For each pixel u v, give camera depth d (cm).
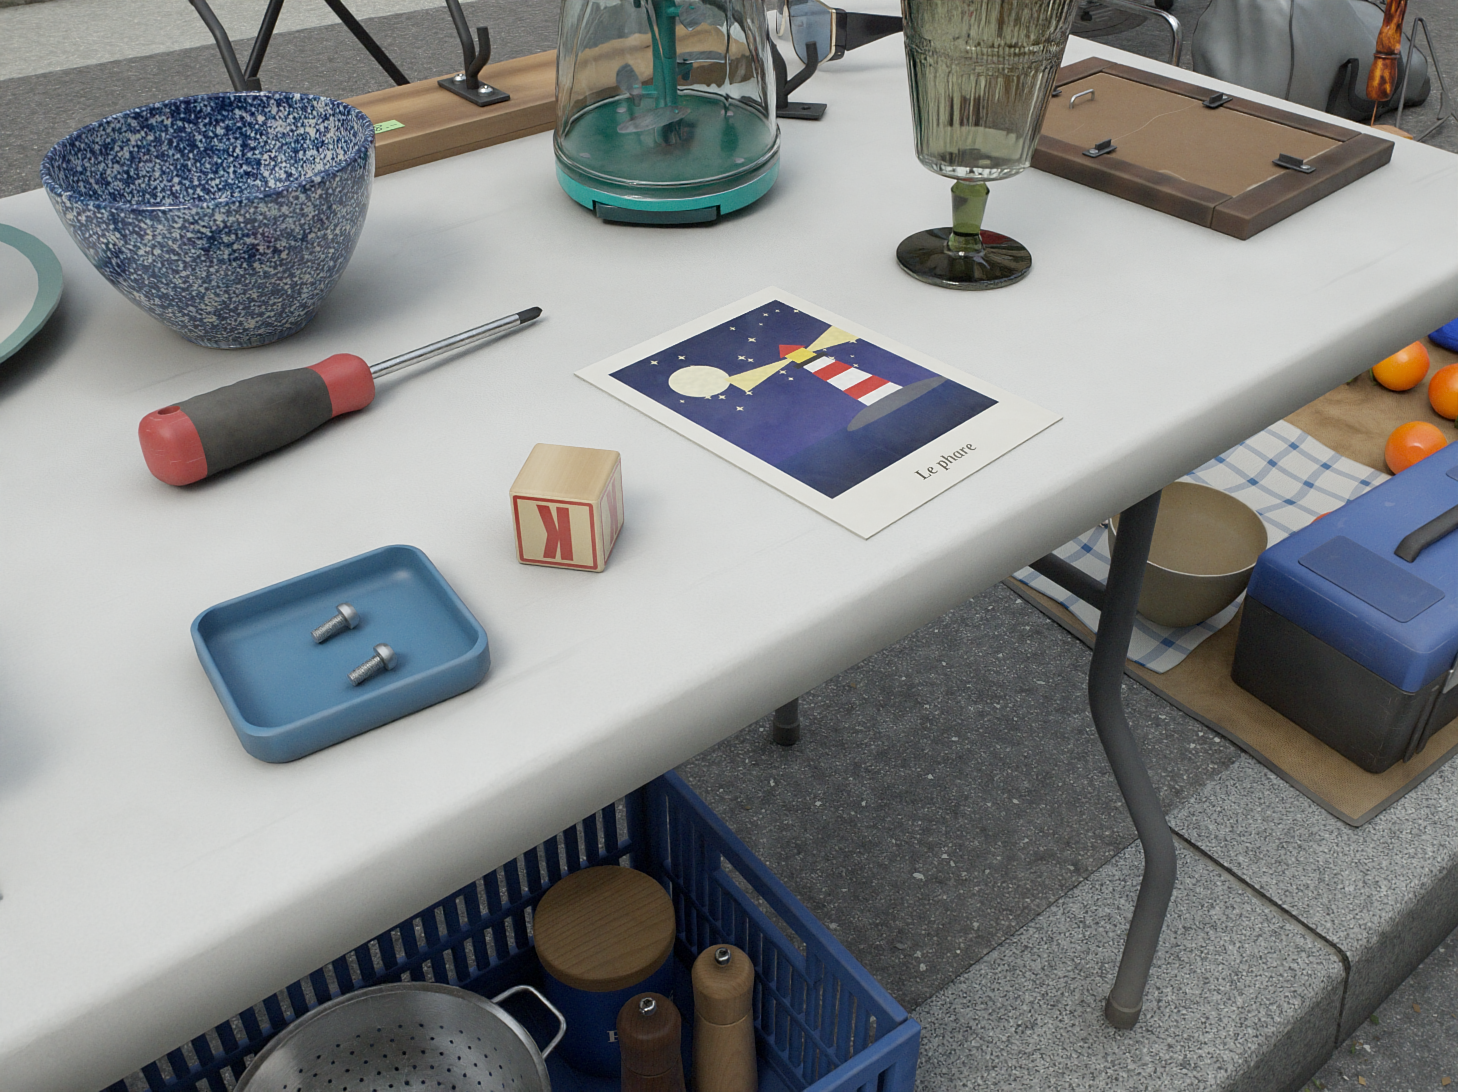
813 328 67.5
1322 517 151.5
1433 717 143.1
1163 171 81.1
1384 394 207.9
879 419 60.7
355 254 74.8
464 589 51.4
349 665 47.5
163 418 55.0
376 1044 110.2
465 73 89.2
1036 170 84.3
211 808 42.6
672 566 52.5
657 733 47.6
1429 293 72.7
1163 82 93.6
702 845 113.1
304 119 69.5
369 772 43.9
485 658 46.6
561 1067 117.2
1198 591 154.2
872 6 113.0
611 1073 115.6
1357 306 69.8
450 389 63.1
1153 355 65.6
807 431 59.9
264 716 45.5
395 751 44.6
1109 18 367.5
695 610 50.4
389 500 56.0
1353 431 199.4
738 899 110.3
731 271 72.9
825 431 59.9
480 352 65.9
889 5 113.2
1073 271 72.9
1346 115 300.2
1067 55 102.7
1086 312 69.2
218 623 48.3
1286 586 144.4
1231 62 291.7
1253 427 66.4
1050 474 57.5
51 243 76.3
